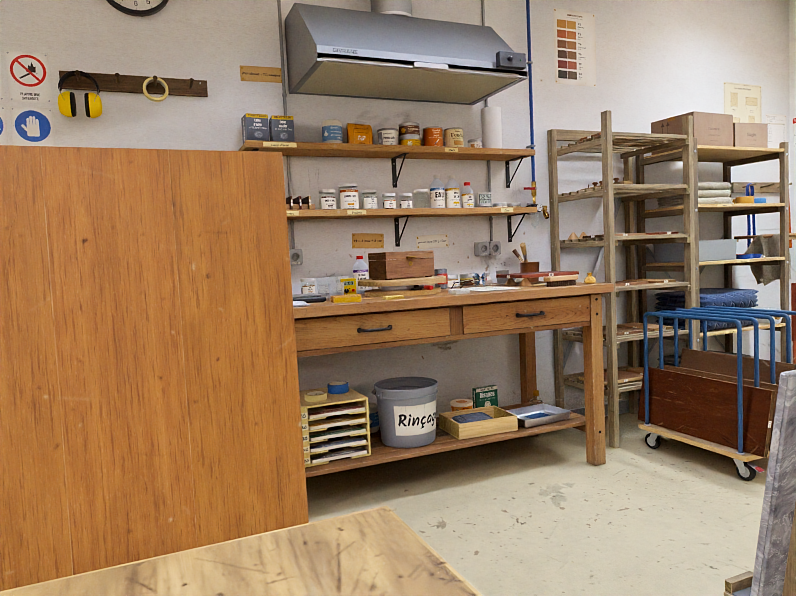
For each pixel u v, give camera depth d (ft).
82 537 2.656
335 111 9.747
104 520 2.690
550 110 11.378
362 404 8.523
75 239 2.663
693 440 9.169
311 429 8.075
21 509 2.568
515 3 10.982
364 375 10.131
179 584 2.062
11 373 2.562
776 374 8.902
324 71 8.451
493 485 8.842
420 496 8.563
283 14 9.358
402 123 9.793
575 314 9.173
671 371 9.841
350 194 9.404
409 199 10.320
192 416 2.841
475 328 8.497
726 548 6.710
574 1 11.490
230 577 2.093
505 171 11.046
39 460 2.597
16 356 2.570
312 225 9.676
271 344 2.990
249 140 8.611
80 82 8.252
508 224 11.099
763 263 12.348
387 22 9.082
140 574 2.141
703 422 9.187
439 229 10.568
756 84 13.517
